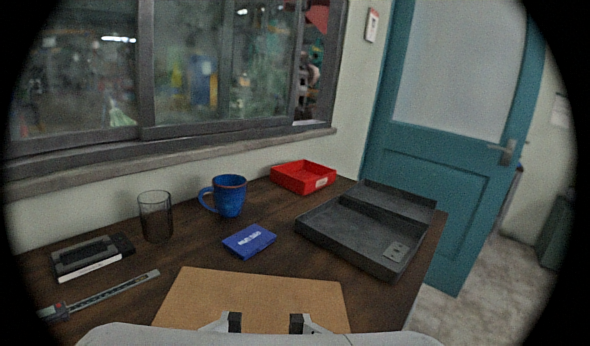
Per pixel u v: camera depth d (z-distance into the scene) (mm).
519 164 1950
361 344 132
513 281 1701
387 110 1578
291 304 406
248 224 622
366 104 1483
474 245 1408
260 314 381
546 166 1986
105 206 532
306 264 509
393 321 394
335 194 848
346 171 1557
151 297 386
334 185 923
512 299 1520
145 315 353
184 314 362
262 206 715
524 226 2196
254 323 364
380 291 457
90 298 355
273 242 565
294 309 397
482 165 1306
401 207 799
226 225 607
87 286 379
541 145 1985
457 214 1444
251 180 883
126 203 570
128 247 465
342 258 538
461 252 1464
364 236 620
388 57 1500
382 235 633
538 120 1962
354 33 1134
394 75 1503
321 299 422
